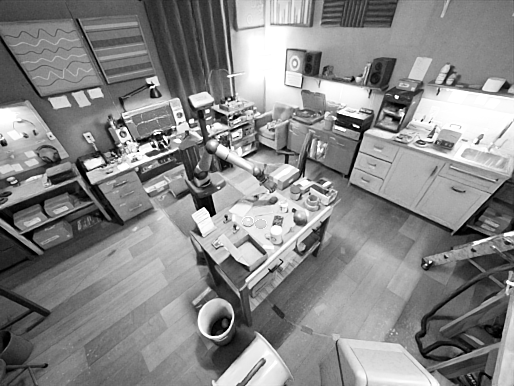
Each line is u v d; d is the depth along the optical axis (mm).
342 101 3138
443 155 2095
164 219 2829
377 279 2079
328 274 2143
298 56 3308
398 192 2609
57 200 2469
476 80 2062
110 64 2356
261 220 1569
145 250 2471
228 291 2062
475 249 1687
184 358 1680
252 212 1664
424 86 2369
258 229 1533
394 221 2612
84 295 2103
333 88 3145
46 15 1940
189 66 2945
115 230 2726
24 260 2449
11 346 1609
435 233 2450
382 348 1102
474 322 1464
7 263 2279
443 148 2191
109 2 2169
